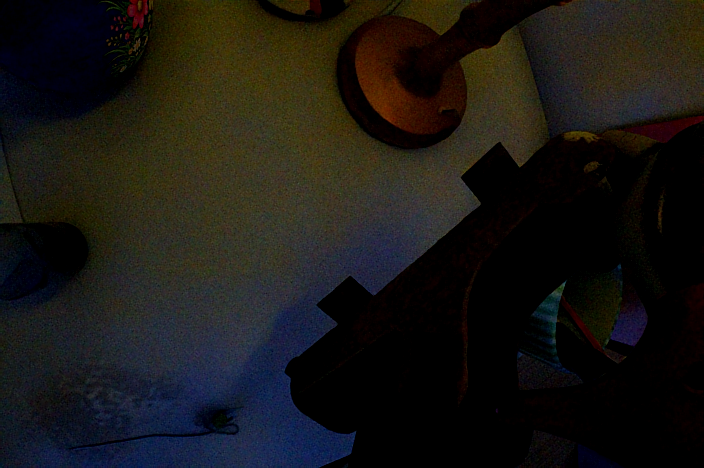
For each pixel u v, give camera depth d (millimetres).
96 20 99
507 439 71
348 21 222
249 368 215
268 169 211
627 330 217
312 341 229
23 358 157
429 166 252
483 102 268
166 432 196
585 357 162
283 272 219
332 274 231
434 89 219
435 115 228
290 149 215
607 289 215
